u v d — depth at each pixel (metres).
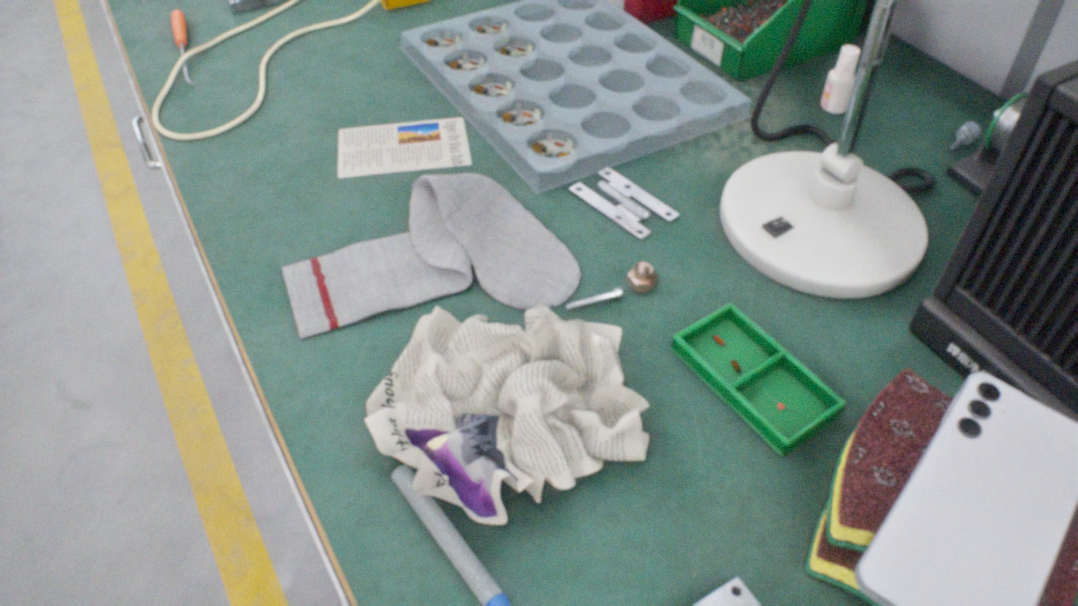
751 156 0.677
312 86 0.751
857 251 0.562
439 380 0.479
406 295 0.552
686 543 0.428
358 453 0.467
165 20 0.853
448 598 0.405
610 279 0.570
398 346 0.525
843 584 0.406
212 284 0.568
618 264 0.581
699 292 0.562
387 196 0.634
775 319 0.544
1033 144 0.415
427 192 0.595
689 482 0.455
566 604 0.404
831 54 0.806
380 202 0.629
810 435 0.471
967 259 0.485
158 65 0.783
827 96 0.720
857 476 0.400
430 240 0.586
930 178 0.648
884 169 0.667
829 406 0.487
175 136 0.687
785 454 0.466
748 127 0.708
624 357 0.520
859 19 0.796
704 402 0.495
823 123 0.715
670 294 0.560
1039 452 0.400
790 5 0.728
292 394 0.496
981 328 0.492
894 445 0.414
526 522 0.437
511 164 0.664
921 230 0.586
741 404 0.479
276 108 0.724
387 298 0.546
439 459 0.454
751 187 0.614
